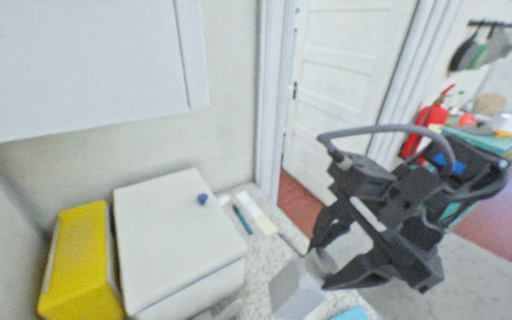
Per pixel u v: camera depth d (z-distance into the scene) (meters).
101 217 0.514
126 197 0.561
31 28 0.122
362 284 0.249
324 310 0.497
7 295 0.380
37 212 0.539
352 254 0.734
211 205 0.548
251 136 0.786
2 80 0.125
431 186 0.217
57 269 0.406
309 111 1.956
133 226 0.485
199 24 0.166
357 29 1.389
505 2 1.359
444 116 1.276
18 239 0.454
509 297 0.633
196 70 0.181
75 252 0.436
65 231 0.477
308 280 0.266
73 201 0.572
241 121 0.733
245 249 0.448
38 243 0.521
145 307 0.369
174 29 0.157
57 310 0.367
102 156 0.558
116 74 0.152
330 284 0.256
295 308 0.275
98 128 0.524
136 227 0.483
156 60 0.161
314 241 0.295
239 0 0.555
